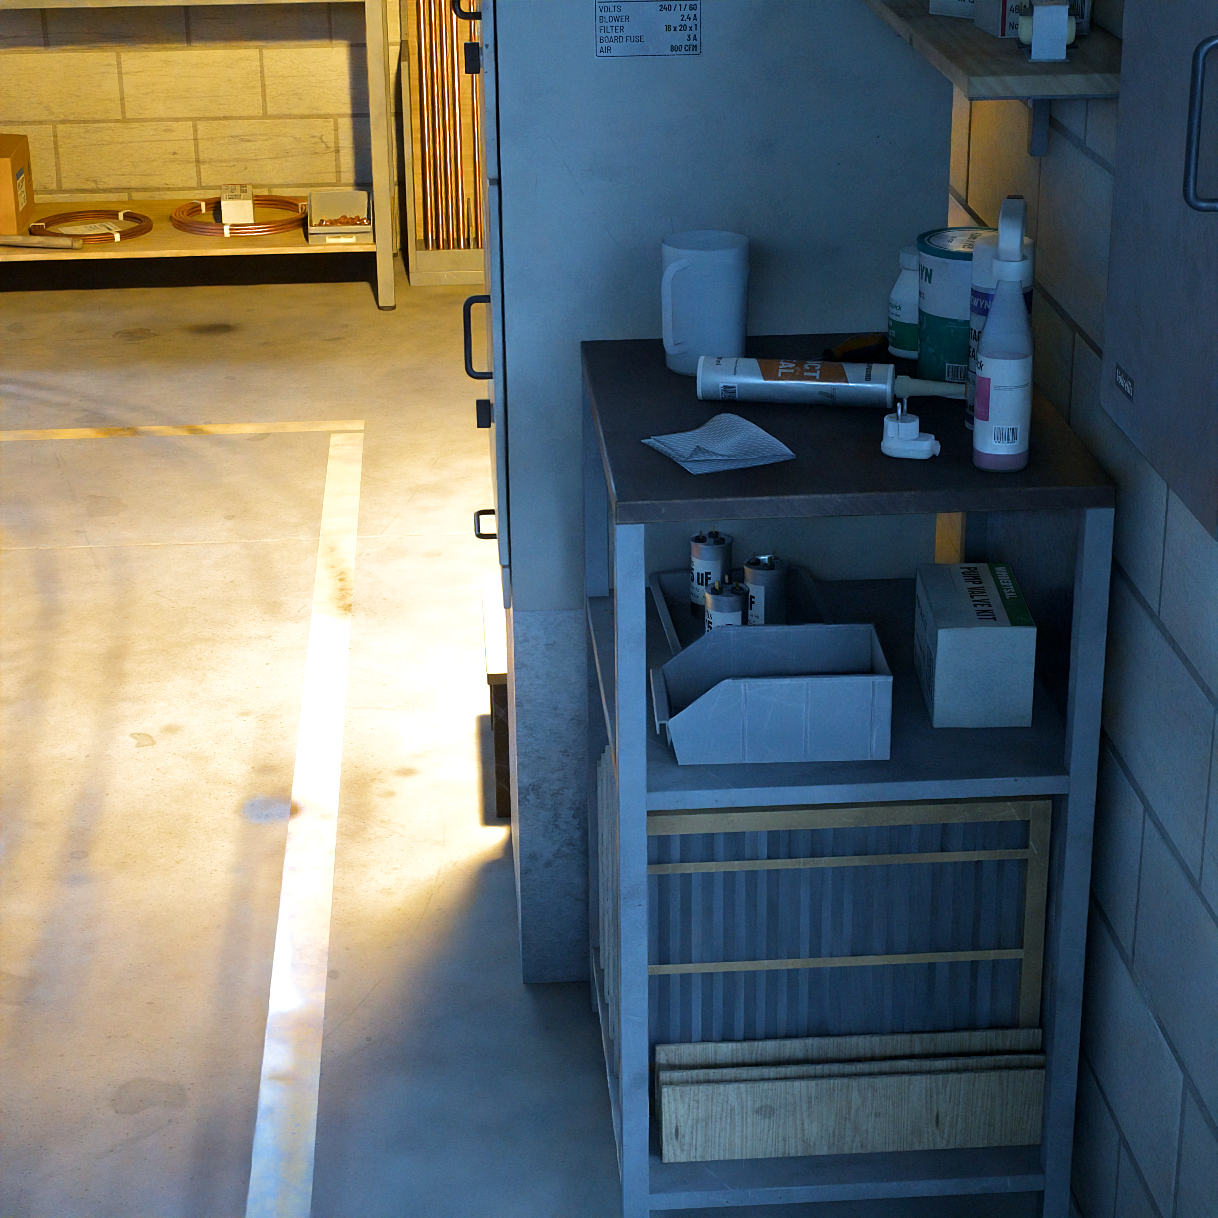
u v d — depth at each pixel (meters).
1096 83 2.416
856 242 3.130
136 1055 3.319
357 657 4.566
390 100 7.201
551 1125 3.156
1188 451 2.009
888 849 2.886
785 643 2.832
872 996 2.971
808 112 3.066
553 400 3.177
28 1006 3.438
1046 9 2.468
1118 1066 2.766
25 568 5.008
